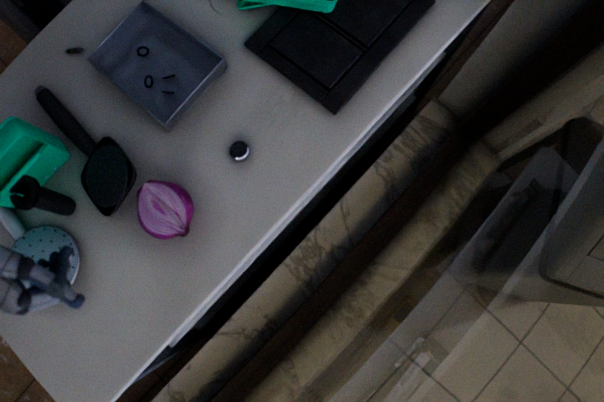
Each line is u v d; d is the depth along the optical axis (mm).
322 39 594
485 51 855
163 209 526
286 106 593
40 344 536
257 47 592
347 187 1495
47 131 583
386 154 1133
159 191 523
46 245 539
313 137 587
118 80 592
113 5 617
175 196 514
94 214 566
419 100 1423
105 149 545
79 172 575
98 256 557
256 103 593
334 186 1373
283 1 579
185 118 588
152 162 578
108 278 553
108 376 532
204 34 609
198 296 553
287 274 1082
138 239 562
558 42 611
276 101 594
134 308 548
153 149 581
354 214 1108
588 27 540
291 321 1011
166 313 548
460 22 620
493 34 794
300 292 1076
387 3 606
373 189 1118
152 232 510
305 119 591
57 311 544
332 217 1105
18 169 490
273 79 599
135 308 548
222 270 558
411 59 608
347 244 1096
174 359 1395
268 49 592
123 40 602
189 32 577
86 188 567
